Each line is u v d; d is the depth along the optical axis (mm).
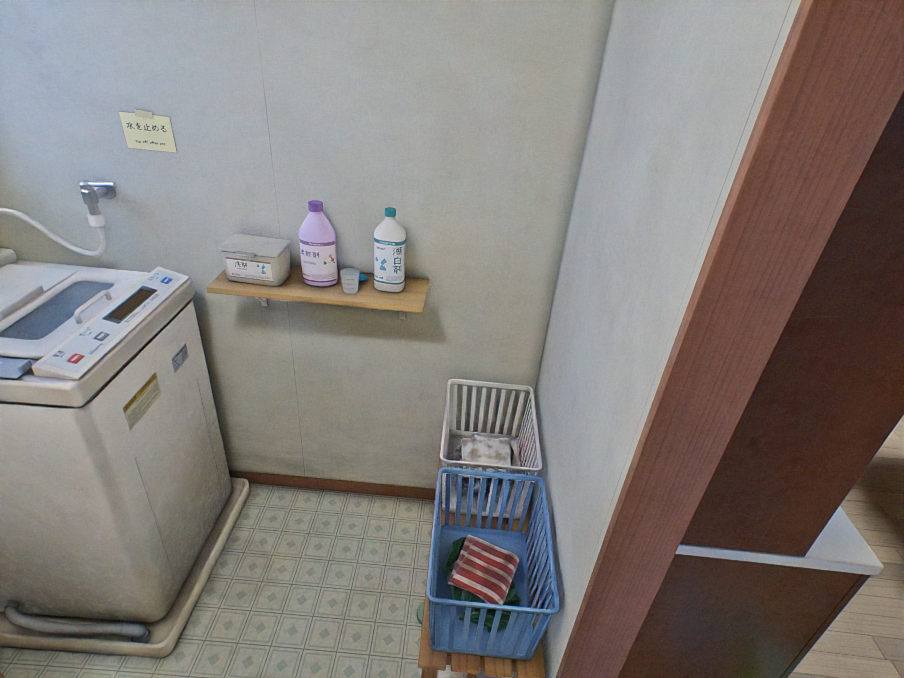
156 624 1641
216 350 1806
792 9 515
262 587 1782
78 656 1574
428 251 1569
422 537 1988
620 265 974
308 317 1716
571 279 1389
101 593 1539
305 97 1363
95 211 1477
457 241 1547
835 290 731
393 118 1378
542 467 1548
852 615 1869
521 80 1314
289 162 1453
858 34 490
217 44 1312
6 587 1544
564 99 1332
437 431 1947
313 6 1257
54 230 1603
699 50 720
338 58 1312
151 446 1447
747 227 589
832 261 709
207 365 1843
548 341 1641
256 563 1853
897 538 2167
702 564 1056
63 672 1538
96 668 1550
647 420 763
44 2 1289
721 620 1150
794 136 538
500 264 1579
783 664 1223
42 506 1345
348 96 1356
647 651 1231
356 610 1739
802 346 780
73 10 1294
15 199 1558
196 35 1304
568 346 1349
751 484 933
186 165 1475
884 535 2174
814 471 908
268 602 1741
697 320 654
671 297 729
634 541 880
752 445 886
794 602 1101
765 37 557
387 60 1308
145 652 1564
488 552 1386
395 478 2092
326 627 1687
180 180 1498
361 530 1994
